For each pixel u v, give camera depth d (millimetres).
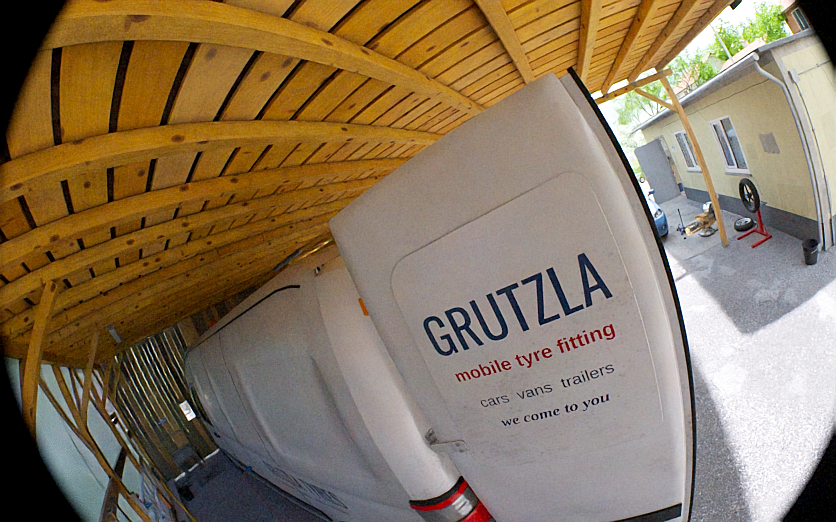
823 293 1014
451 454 894
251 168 1637
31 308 561
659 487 570
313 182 2521
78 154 412
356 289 996
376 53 1100
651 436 577
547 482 751
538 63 1978
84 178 553
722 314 2287
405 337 853
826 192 1098
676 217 5972
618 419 615
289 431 1354
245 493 2988
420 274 782
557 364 669
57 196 456
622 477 630
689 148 5180
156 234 1307
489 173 655
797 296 1385
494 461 816
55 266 639
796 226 1868
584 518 713
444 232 733
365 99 1530
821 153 1039
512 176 635
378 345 970
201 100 775
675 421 542
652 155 7575
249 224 2543
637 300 561
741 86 2112
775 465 534
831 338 670
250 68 812
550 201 607
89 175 569
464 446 846
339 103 1457
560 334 653
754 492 530
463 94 2120
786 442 578
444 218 725
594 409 643
